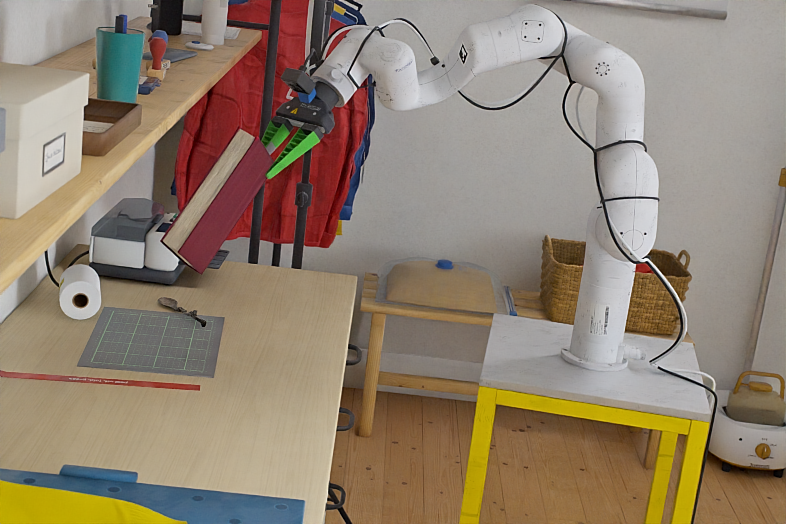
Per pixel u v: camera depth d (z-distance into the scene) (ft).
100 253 8.324
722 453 13.759
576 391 7.506
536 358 7.972
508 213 14.353
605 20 13.762
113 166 5.243
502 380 7.537
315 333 7.839
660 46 13.829
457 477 12.914
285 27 11.281
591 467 13.525
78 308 7.564
